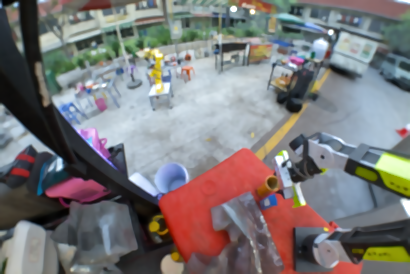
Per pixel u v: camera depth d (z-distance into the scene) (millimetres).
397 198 485
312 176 257
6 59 62
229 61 3897
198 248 269
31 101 101
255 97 2594
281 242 264
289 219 319
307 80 1917
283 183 251
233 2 2469
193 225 328
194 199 403
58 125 128
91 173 222
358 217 489
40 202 191
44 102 100
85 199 290
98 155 262
